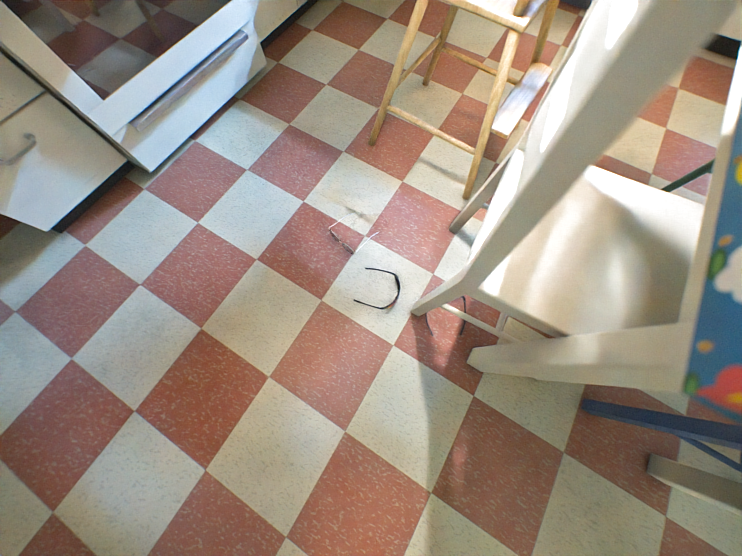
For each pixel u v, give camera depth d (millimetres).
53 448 816
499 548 744
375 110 1276
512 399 867
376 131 1125
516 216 300
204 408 854
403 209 1098
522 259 540
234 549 740
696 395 208
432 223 1078
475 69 1372
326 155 1187
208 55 1053
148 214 1084
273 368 895
